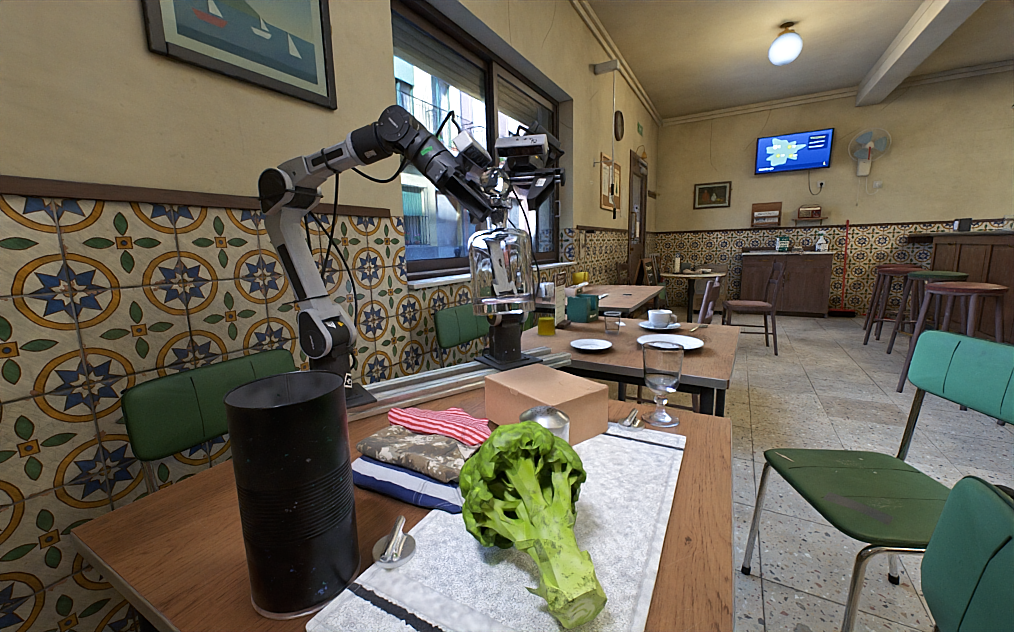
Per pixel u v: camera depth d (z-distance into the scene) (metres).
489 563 0.413
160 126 0.950
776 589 1.246
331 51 1.302
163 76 0.950
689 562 0.413
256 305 1.165
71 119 0.824
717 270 5.725
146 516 0.510
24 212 0.777
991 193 4.726
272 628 0.353
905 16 3.525
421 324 1.787
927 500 0.947
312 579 0.363
